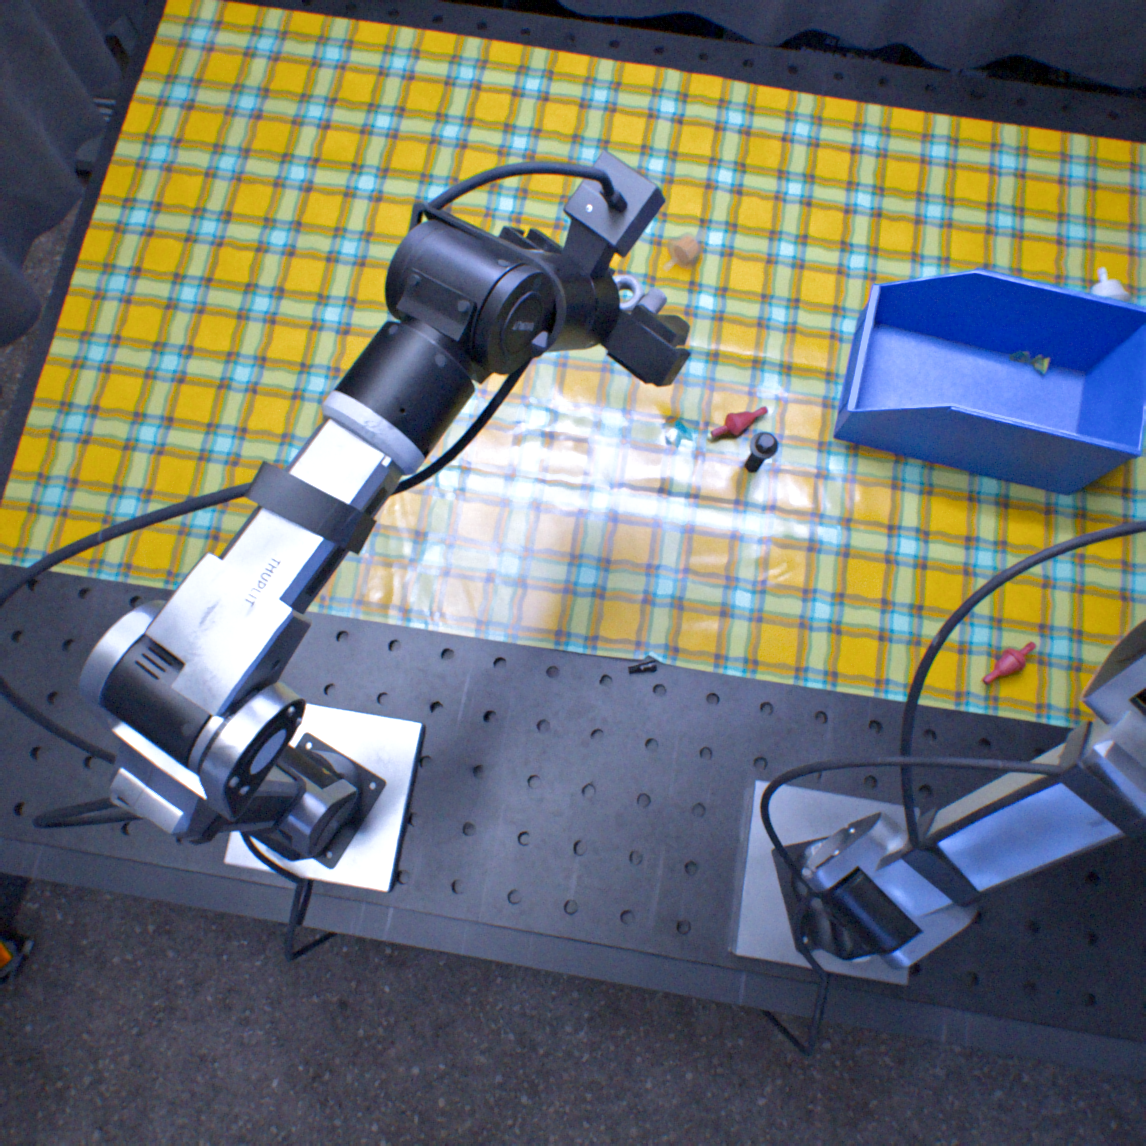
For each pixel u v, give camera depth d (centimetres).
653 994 154.3
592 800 87.8
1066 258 101.6
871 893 70.0
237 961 155.5
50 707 89.9
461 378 47.8
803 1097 150.6
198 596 45.5
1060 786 55.9
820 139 105.3
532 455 96.0
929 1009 83.7
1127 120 106.0
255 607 45.4
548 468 95.6
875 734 89.3
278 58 107.9
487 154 104.7
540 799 87.8
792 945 83.2
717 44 108.5
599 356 98.5
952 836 62.8
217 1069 151.6
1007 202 103.3
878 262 101.4
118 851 86.7
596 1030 153.0
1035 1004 83.5
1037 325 92.4
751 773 88.4
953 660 91.0
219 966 155.3
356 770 86.2
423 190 103.6
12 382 180.8
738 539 93.8
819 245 101.9
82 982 154.7
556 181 103.9
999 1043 83.0
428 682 90.5
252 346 99.0
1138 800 53.4
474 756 88.8
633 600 92.2
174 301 100.3
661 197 55.1
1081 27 102.1
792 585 92.8
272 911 85.7
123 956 155.7
